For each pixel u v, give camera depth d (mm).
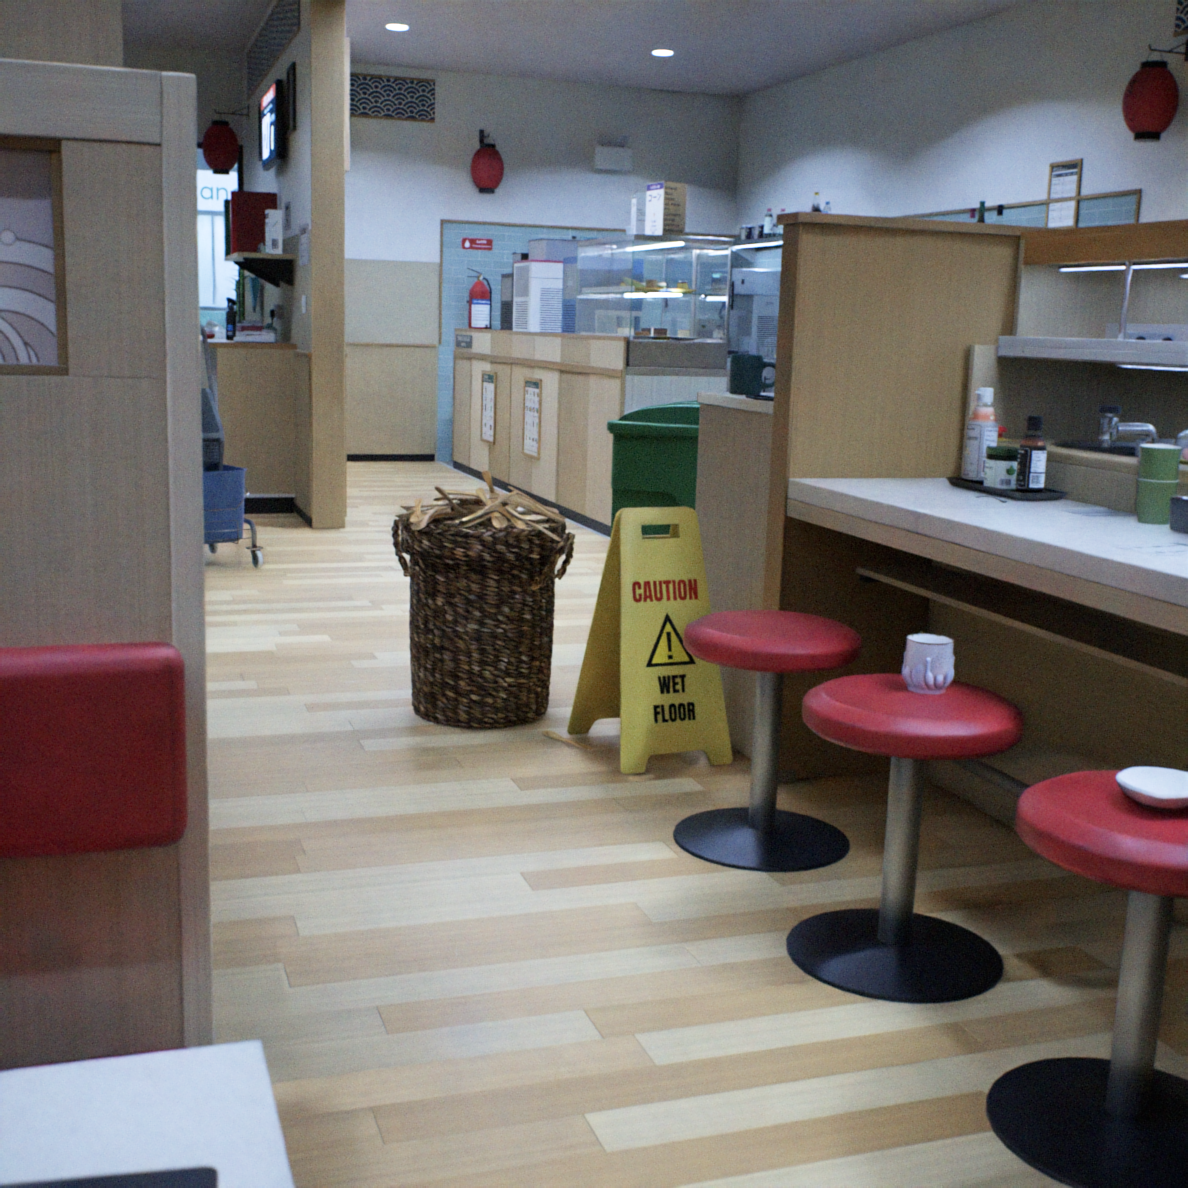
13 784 1167
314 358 7032
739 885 2750
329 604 5311
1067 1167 1824
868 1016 2237
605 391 7184
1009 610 2847
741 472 3557
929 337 3293
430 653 3746
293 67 7298
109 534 1208
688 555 3513
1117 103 6992
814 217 3131
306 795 3188
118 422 1193
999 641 3142
